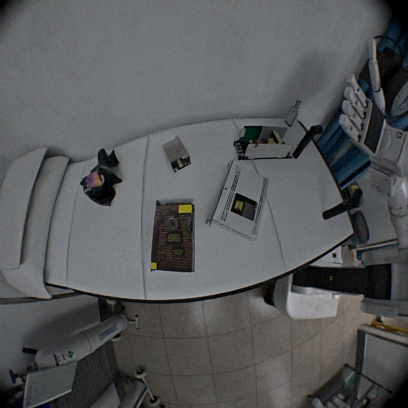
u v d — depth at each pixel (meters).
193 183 0.351
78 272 0.280
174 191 0.348
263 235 0.282
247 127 0.342
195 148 0.398
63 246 0.308
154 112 0.401
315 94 0.320
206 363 0.638
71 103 0.245
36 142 0.268
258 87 0.345
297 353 0.534
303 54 0.197
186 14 0.144
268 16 0.129
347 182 0.467
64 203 0.366
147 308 0.851
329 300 0.418
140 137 0.457
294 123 0.425
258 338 0.676
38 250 0.225
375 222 0.454
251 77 0.312
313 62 0.207
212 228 0.302
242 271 0.258
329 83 0.251
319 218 0.273
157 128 0.468
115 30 0.135
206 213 0.317
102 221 0.337
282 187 0.321
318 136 0.554
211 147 0.394
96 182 0.366
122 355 0.663
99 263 0.290
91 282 0.269
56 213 0.342
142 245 0.301
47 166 0.304
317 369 0.382
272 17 0.129
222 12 0.141
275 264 0.253
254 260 0.264
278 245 0.268
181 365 0.640
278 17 0.123
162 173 0.374
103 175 0.331
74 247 0.312
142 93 0.324
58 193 0.373
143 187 0.364
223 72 0.301
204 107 0.419
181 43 0.213
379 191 0.117
